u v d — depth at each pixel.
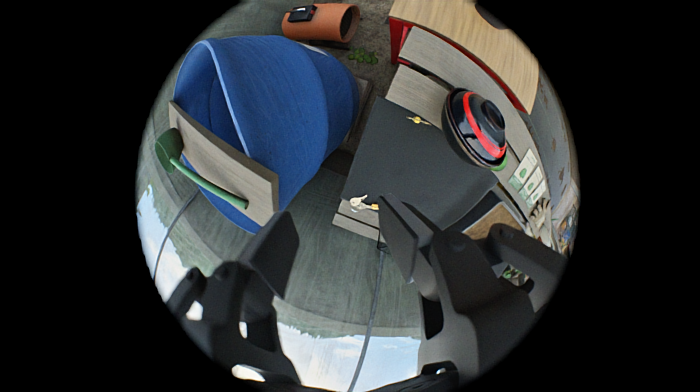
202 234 0.347
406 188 0.311
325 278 0.489
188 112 0.148
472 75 0.118
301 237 0.574
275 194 0.142
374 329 0.375
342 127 0.451
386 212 0.056
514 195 0.224
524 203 0.220
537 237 0.272
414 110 0.198
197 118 0.213
